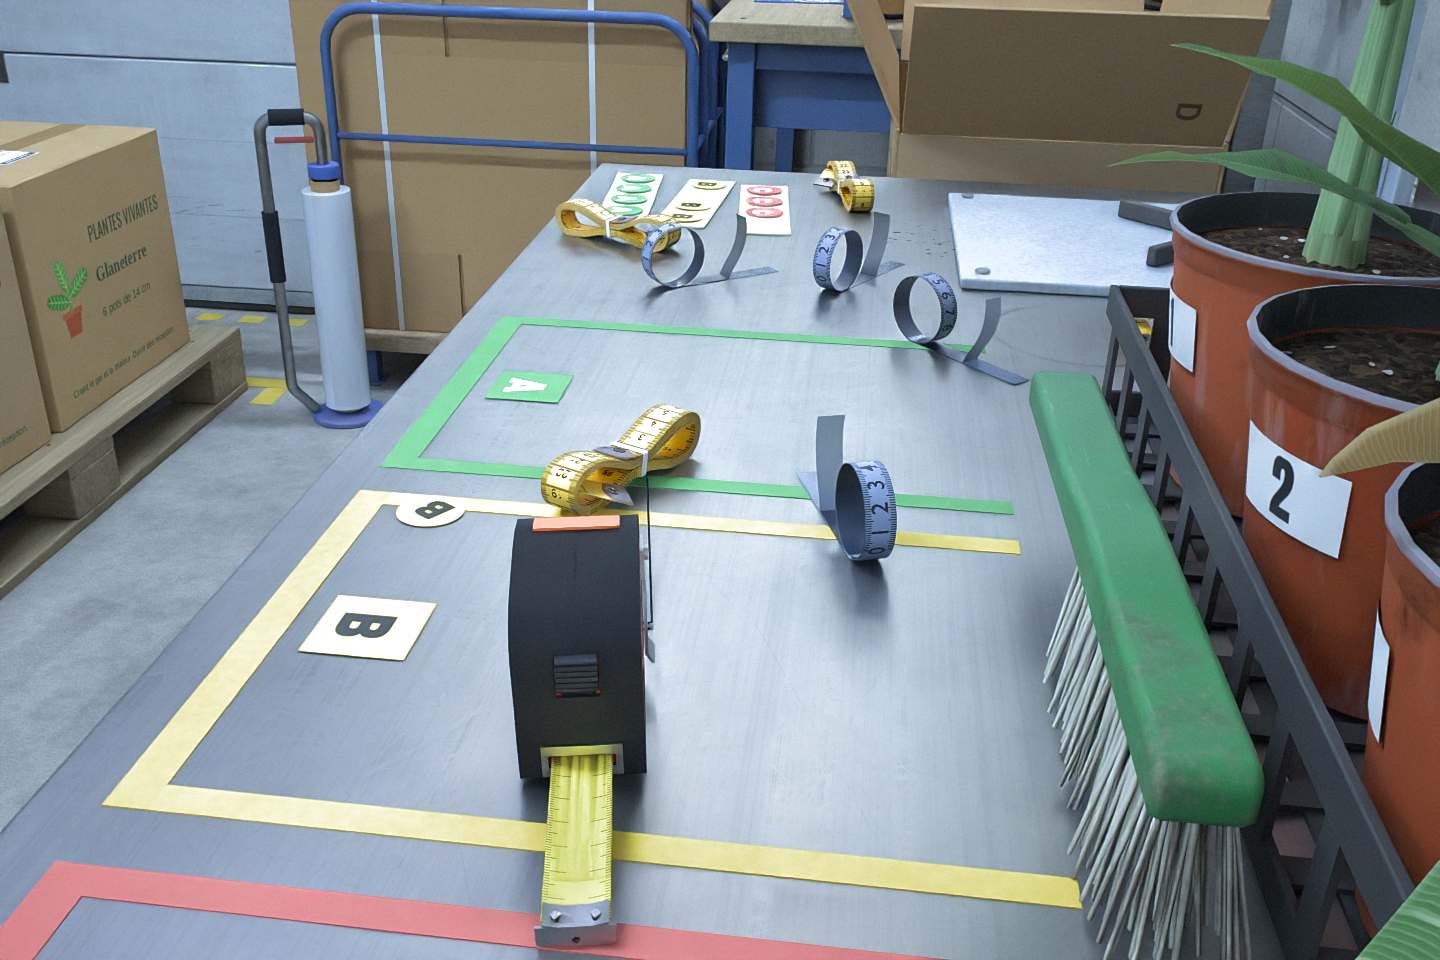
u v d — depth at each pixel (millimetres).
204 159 3210
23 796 1688
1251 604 404
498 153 2722
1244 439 568
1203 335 568
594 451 645
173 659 478
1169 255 920
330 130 2692
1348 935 369
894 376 743
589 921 357
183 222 3289
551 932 356
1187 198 1129
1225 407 570
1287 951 358
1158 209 1007
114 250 2461
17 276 2217
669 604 519
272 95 3119
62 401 2334
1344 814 320
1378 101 537
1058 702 465
